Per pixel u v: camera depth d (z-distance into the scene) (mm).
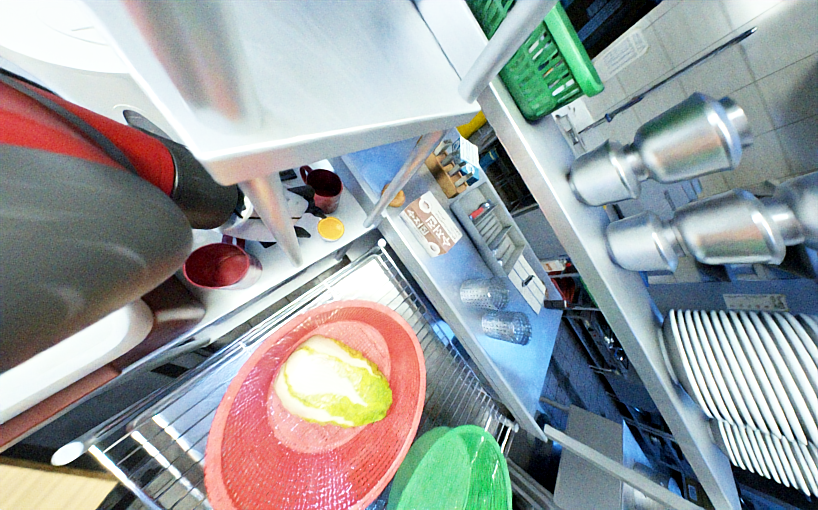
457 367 636
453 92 178
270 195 123
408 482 396
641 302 348
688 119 193
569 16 7182
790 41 1080
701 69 1313
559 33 190
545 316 917
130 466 312
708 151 189
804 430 225
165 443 333
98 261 62
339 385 394
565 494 1072
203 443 365
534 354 795
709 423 380
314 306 524
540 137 284
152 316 204
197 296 333
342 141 108
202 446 363
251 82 67
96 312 67
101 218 62
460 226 758
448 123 181
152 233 75
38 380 150
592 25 6008
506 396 629
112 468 273
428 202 575
